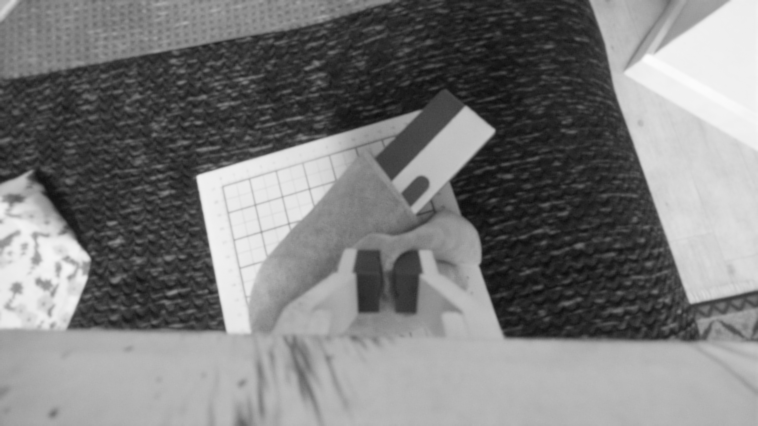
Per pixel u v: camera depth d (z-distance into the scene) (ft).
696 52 2.458
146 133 0.774
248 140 0.766
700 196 2.733
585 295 0.678
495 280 0.691
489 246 0.704
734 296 2.558
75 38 0.875
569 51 0.782
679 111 2.870
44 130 0.779
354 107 0.771
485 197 0.723
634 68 2.843
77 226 0.745
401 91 0.772
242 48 0.795
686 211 2.715
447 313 0.214
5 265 0.722
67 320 0.705
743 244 2.652
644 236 0.715
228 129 0.771
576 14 0.802
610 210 0.712
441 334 0.210
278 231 0.717
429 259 0.295
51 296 0.715
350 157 0.741
